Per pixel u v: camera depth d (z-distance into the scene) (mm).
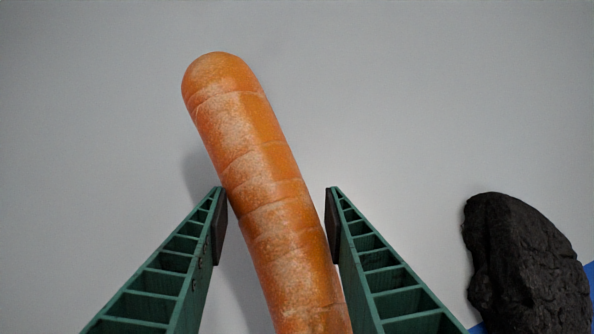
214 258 146
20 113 246
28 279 215
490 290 212
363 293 107
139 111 251
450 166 250
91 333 92
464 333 93
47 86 253
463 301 223
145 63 262
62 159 238
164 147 244
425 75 270
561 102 269
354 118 257
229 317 214
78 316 210
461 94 267
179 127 248
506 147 256
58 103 249
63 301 212
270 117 173
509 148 256
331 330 146
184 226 139
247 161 161
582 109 268
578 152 258
